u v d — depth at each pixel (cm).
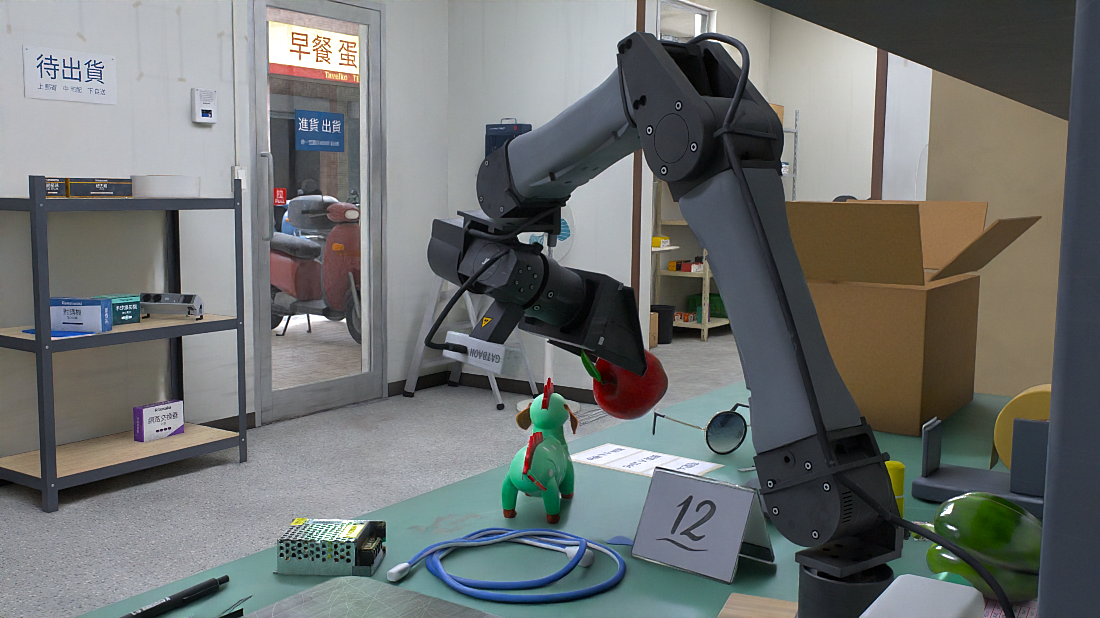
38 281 371.6
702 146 73.3
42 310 373.3
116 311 418.7
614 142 84.1
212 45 481.5
